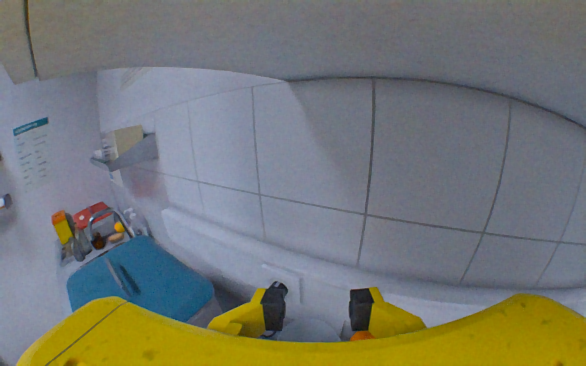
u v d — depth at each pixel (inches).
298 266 13.93
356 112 10.24
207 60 5.20
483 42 2.29
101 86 30.82
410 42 3.64
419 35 3.10
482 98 6.73
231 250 16.52
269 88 12.04
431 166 9.25
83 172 34.72
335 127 11.07
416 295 10.25
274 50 5.08
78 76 26.87
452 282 10.31
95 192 38.76
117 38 2.05
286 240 15.67
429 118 8.54
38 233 21.11
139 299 9.68
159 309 9.36
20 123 13.83
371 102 9.69
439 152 8.82
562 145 4.30
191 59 4.75
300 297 14.19
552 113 4.31
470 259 9.33
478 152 7.71
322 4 2.44
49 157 24.21
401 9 2.22
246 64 6.48
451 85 7.39
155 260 13.67
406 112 9.02
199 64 5.47
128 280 11.00
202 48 4.05
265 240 16.89
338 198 12.45
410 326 2.26
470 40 2.47
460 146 8.15
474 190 8.34
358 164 11.17
